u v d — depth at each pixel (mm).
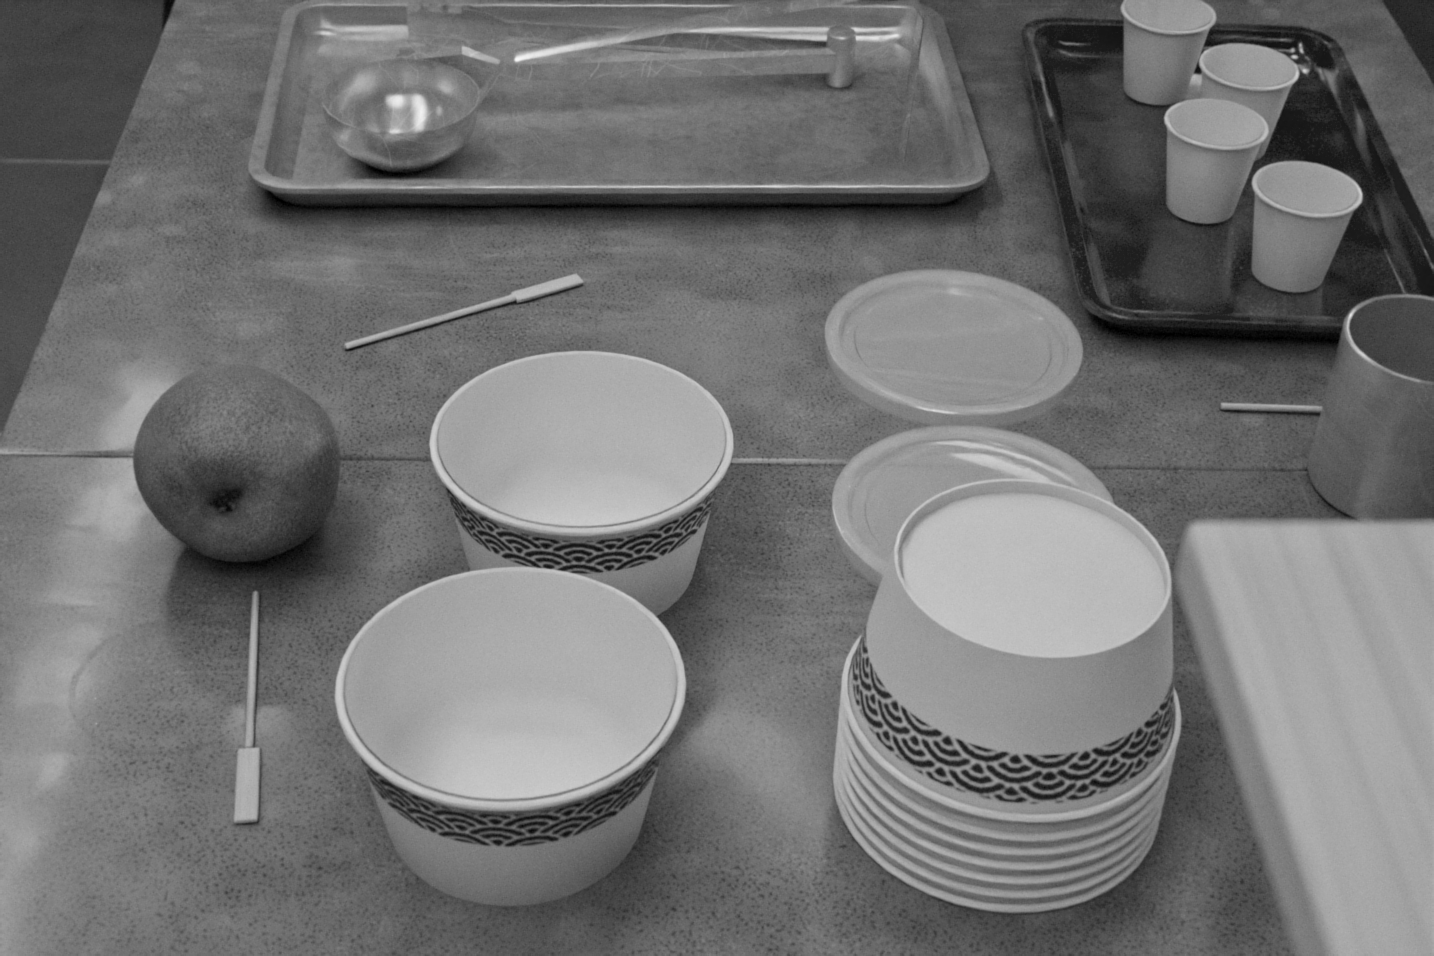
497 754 761
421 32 1189
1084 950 707
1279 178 1027
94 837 732
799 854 736
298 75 1158
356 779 757
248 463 798
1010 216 1078
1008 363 975
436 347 971
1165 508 894
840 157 1114
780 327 992
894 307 1009
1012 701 672
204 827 737
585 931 706
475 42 1190
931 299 1015
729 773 765
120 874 720
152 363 954
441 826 685
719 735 780
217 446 797
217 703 785
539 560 791
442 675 764
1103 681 672
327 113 1063
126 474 891
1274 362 982
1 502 874
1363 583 294
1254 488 907
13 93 3046
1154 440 932
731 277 1025
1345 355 867
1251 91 1088
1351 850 255
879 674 705
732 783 762
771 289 1018
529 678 776
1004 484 734
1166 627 690
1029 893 712
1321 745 269
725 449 816
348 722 693
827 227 1064
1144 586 699
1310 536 301
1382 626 287
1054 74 1196
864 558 862
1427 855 254
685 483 865
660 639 732
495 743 765
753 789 760
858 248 1049
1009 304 1014
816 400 948
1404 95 1195
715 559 859
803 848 738
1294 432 940
